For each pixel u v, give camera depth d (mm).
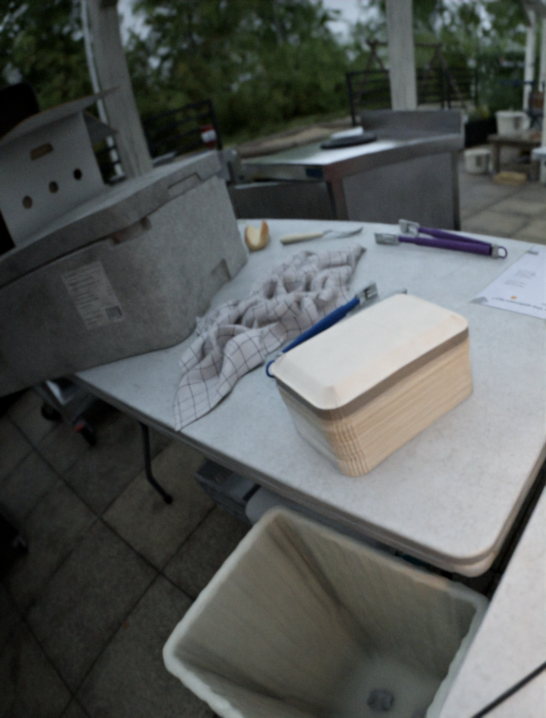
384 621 751
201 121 8583
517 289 701
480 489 424
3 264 359
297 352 393
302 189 1238
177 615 1017
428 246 816
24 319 446
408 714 913
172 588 1068
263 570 578
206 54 7664
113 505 1241
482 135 5776
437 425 480
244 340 529
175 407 493
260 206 1341
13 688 751
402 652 895
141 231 468
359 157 1184
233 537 1198
